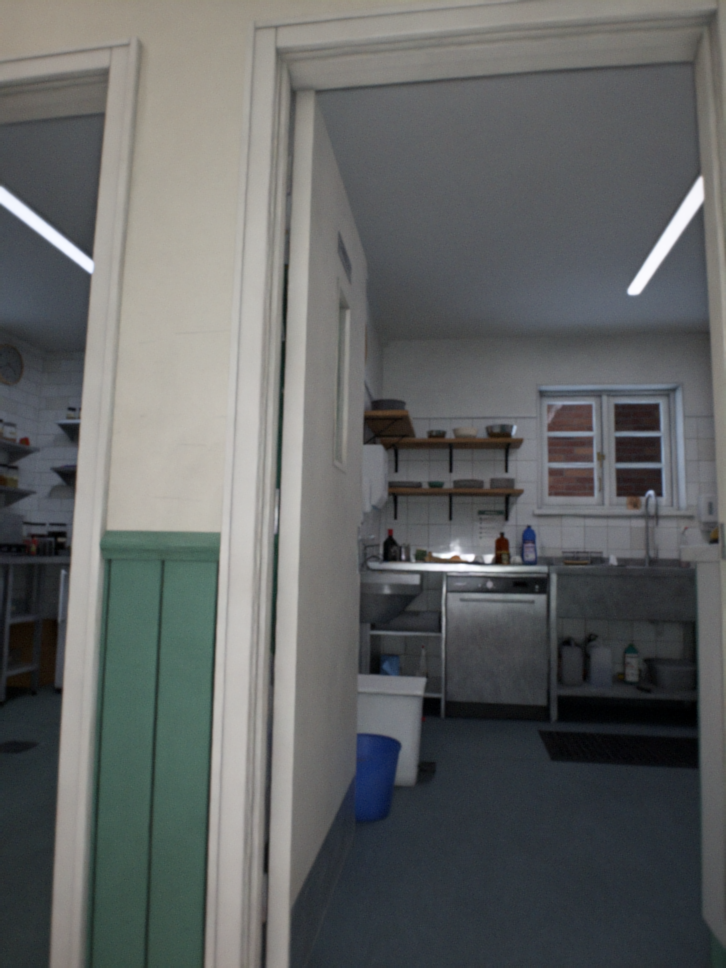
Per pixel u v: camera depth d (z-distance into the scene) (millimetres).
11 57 1444
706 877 1466
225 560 1230
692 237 3056
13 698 3950
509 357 4528
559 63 1366
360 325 2197
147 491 1300
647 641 4183
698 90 1311
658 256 3144
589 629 4247
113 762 1250
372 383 4075
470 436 4312
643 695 3598
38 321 4401
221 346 1310
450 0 1288
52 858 1907
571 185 2662
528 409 4468
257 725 1231
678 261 3310
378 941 1538
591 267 3414
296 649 1333
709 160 1232
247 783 1195
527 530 4285
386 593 3142
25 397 4898
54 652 4479
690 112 2190
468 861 1967
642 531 4263
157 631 1266
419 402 4592
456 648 3780
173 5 1423
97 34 1446
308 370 1428
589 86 2087
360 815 2249
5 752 2902
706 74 1237
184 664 1249
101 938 1215
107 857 1231
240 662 1210
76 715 1249
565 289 3706
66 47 1423
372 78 1429
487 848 2059
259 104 1335
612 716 3855
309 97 1463
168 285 1344
